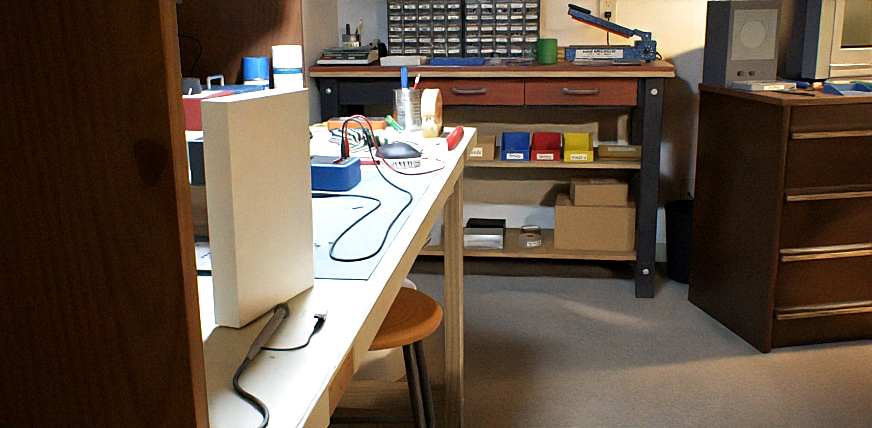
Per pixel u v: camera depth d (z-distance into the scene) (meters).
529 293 3.180
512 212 3.586
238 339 0.736
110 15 0.442
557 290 3.210
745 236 2.679
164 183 0.460
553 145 3.299
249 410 0.607
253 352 0.691
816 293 2.629
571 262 3.549
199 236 1.055
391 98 3.101
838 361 2.557
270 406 0.613
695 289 3.024
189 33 1.959
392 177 1.396
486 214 3.603
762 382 2.423
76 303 0.484
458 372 1.991
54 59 0.452
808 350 2.639
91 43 0.447
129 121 0.454
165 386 0.489
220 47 1.957
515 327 2.851
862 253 2.604
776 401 2.308
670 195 3.484
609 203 3.194
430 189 1.313
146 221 0.467
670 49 3.351
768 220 2.548
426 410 1.756
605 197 3.189
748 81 2.726
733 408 2.272
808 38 2.699
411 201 1.219
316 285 0.874
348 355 0.727
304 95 0.826
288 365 0.682
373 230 1.074
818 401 2.305
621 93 2.991
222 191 0.730
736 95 2.672
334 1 3.429
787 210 2.542
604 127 3.455
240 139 0.731
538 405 2.301
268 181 0.777
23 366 0.498
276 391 0.636
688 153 3.436
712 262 2.894
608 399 2.331
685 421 2.205
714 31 2.802
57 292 0.484
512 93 3.040
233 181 0.726
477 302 3.092
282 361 0.689
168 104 0.450
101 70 0.450
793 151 2.502
